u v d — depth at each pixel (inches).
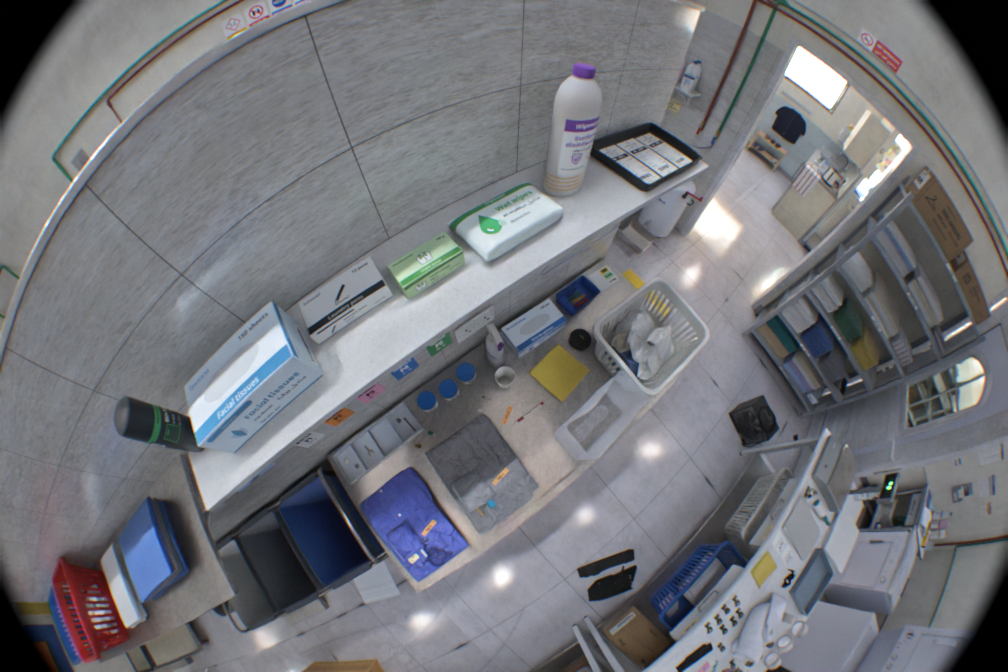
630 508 69.20
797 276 68.04
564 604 60.25
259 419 14.71
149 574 10.68
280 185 11.89
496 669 52.74
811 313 60.18
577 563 64.41
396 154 15.29
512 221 18.94
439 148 16.81
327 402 16.20
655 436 75.91
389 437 42.65
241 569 38.73
